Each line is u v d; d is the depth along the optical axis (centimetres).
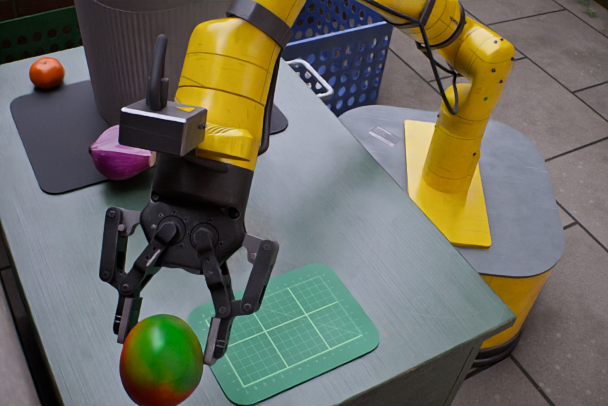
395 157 139.5
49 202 82.4
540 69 228.5
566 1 270.5
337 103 200.7
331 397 67.5
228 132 46.0
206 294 75.0
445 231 124.3
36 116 93.4
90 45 85.1
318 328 73.0
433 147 127.8
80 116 94.3
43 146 89.1
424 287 78.9
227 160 50.3
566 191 183.7
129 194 84.8
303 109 100.9
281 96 102.7
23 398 19.8
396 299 77.2
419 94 209.2
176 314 72.7
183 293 74.8
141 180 86.8
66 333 69.4
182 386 48.1
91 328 70.2
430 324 75.2
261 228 83.0
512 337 139.0
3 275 144.5
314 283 77.3
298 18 212.2
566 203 180.2
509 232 127.3
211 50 50.6
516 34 244.4
